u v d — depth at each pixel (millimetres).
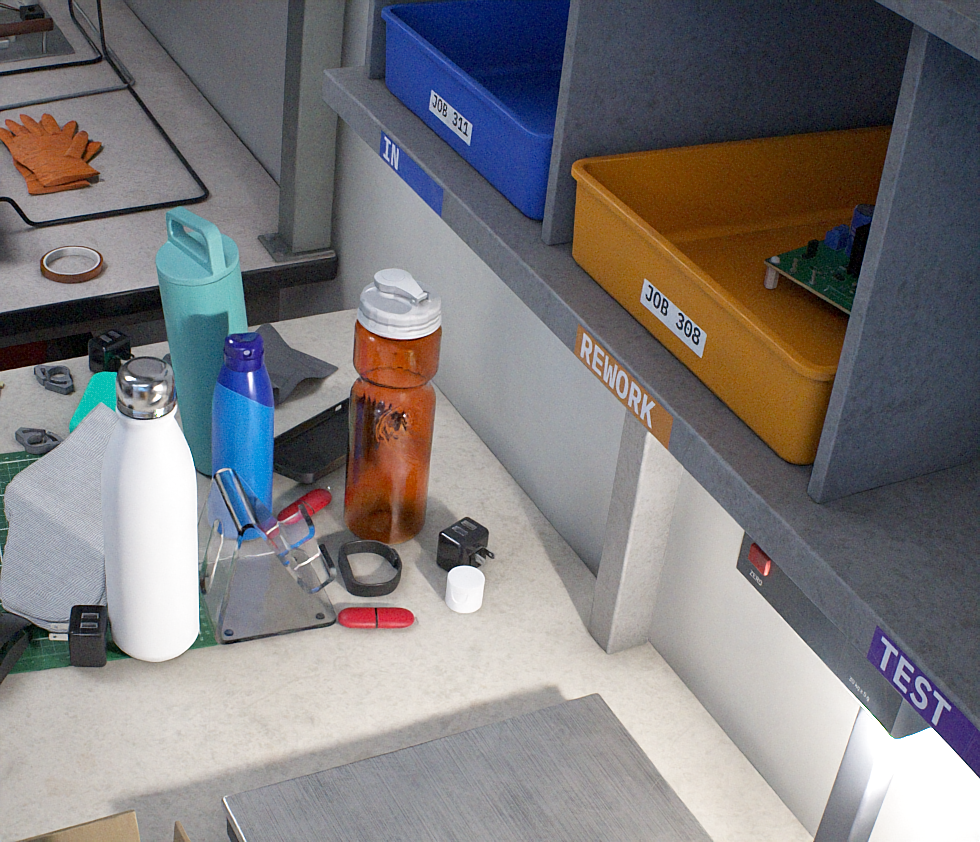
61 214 1871
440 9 917
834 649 904
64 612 1281
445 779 1124
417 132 877
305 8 1663
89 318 1730
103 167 1986
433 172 836
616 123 757
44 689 1217
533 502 1486
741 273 769
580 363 1394
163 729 1197
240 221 1893
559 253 774
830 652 908
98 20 2425
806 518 613
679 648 1329
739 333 648
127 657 1257
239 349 1297
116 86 2190
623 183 761
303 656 1283
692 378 690
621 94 749
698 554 1277
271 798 1091
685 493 1278
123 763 1162
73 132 2053
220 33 2111
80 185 1929
